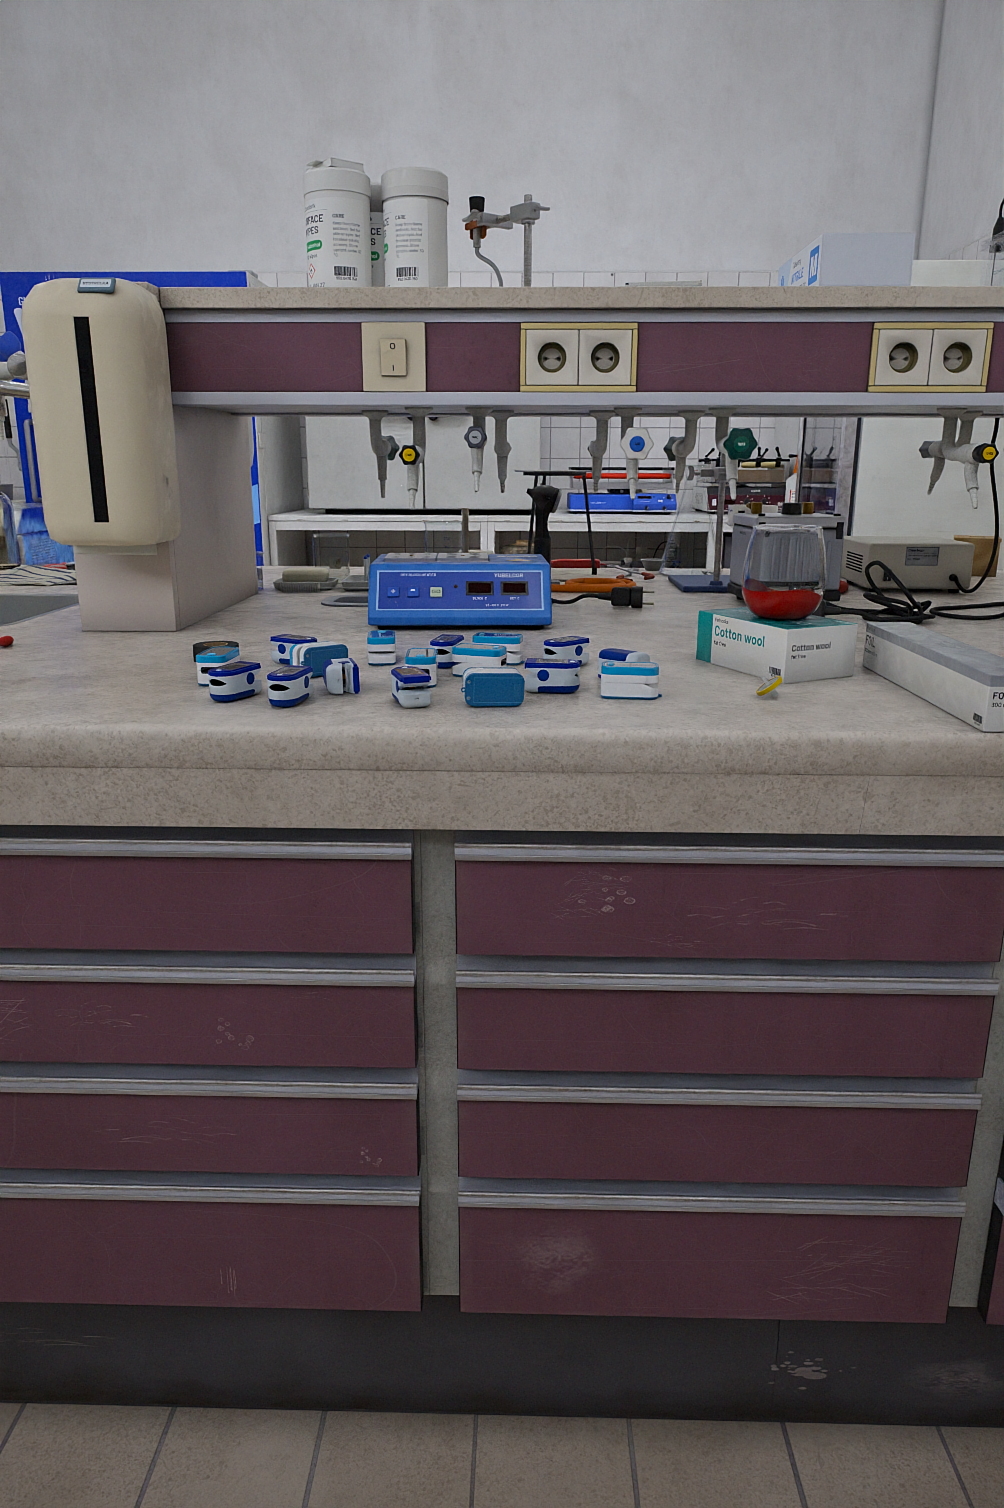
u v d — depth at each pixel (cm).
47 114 478.3
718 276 488.8
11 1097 103.8
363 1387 123.5
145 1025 101.2
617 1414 123.6
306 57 469.2
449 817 93.0
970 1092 102.5
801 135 472.5
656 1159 103.8
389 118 475.0
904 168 475.1
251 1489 115.2
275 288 133.7
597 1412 123.6
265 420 439.6
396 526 444.0
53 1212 107.5
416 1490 115.1
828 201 479.6
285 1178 107.6
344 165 146.8
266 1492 114.8
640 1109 102.3
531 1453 119.4
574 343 135.5
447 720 93.2
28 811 93.9
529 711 96.7
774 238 484.4
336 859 95.9
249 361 137.7
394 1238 107.3
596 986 98.2
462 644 113.7
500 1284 108.5
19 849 96.1
